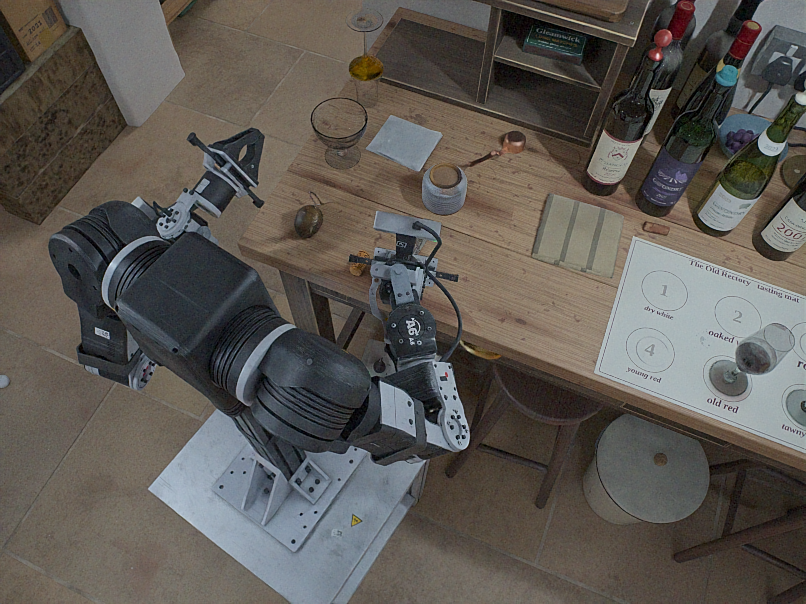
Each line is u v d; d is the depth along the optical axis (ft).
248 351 2.017
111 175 7.432
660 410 3.255
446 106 4.216
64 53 6.470
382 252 3.229
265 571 3.928
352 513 4.120
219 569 5.338
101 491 5.626
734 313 3.482
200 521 4.064
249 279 2.070
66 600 5.171
